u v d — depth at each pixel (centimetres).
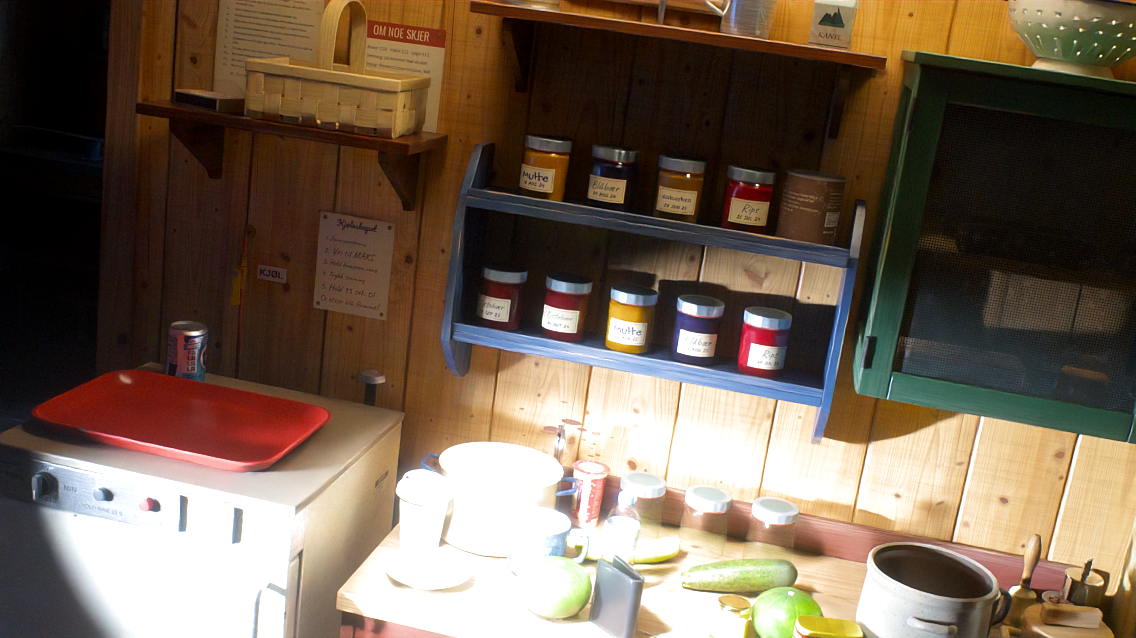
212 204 237.8
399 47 222.9
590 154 220.2
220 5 228.2
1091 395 190.0
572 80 217.9
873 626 181.1
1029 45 183.5
